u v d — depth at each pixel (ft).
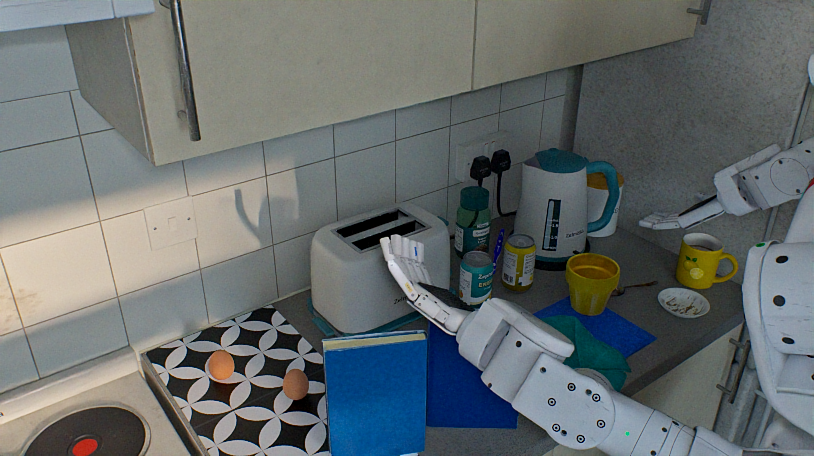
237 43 2.664
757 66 4.381
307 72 2.901
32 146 3.352
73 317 3.820
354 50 2.999
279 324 4.396
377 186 4.803
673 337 4.314
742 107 4.536
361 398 3.227
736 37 4.437
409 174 4.944
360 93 3.107
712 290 4.778
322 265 4.123
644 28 4.199
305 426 3.621
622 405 2.544
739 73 4.488
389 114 4.620
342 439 3.329
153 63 2.501
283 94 2.872
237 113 2.779
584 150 5.732
